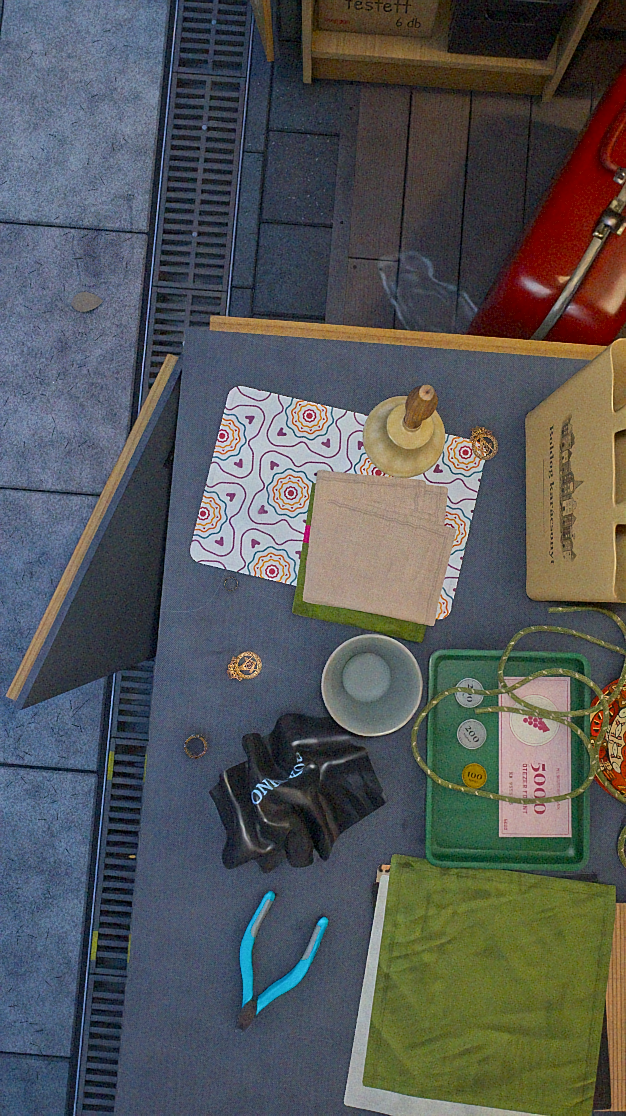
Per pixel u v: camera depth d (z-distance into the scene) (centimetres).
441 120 170.8
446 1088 71.5
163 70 171.9
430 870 73.2
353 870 73.5
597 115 122.9
